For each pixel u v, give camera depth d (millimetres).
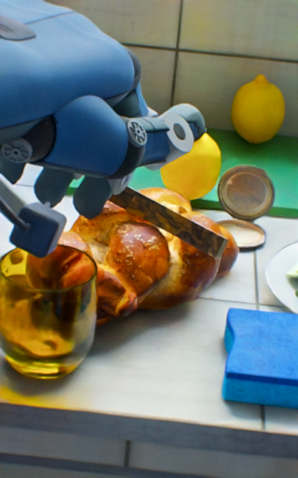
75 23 641
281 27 1274
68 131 592
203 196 1140
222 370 868
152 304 929
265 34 1279
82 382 837
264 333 872
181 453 816
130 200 931
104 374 849
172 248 949
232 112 1270
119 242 907
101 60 616
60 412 806
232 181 1095
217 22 1276
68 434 816
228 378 820
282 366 830
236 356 838
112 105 643
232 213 1106
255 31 1278
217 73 1304
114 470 845
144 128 658
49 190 753
